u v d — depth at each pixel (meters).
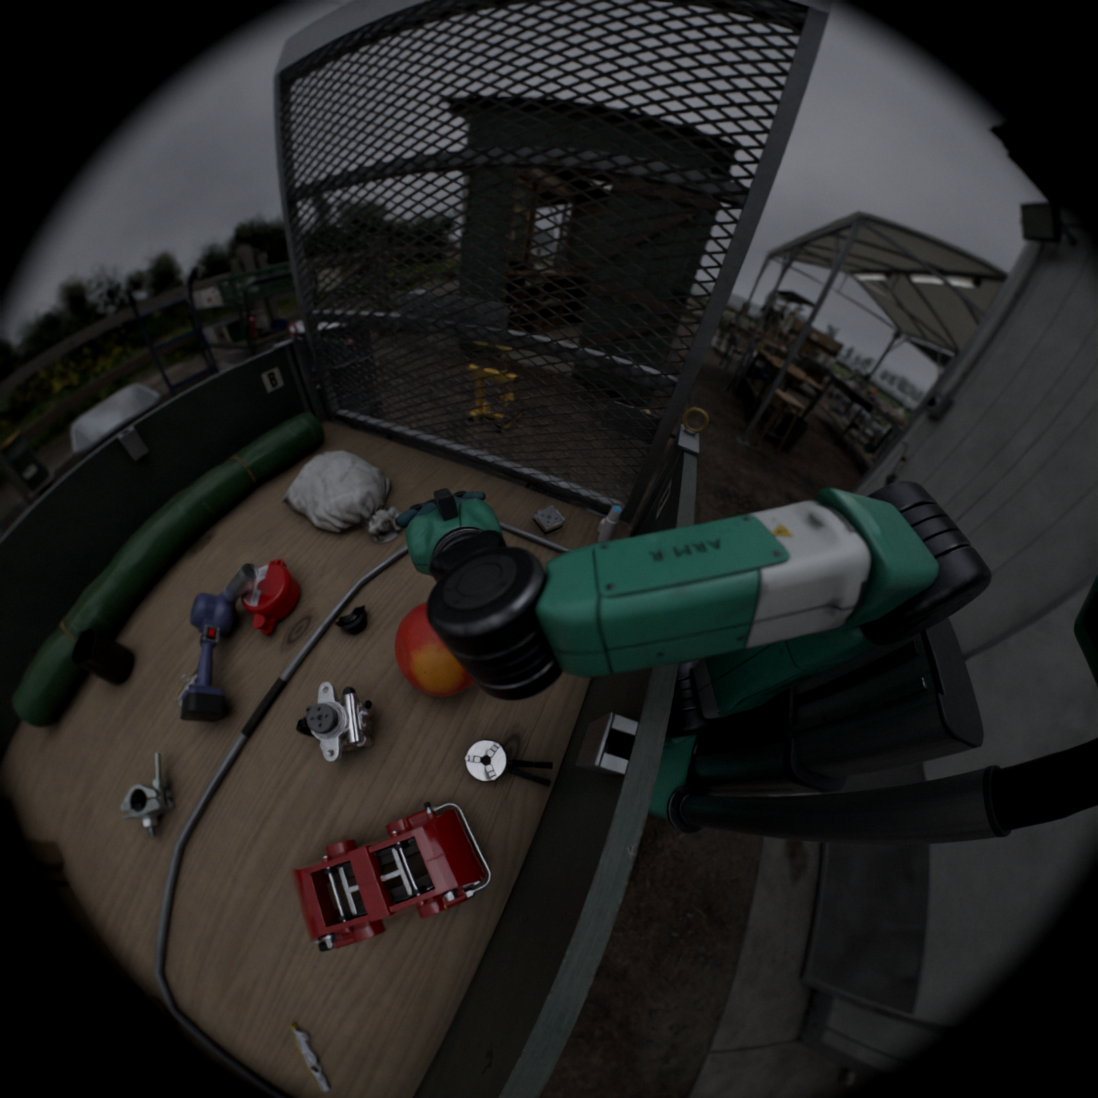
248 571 0.420
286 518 0.629
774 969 0.435
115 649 0.276
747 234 0.299
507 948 0.193
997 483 0.561
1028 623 0.359
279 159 0.282
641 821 0.176
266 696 0.379
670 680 0.249
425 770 0.395
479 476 0.837
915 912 0.277
